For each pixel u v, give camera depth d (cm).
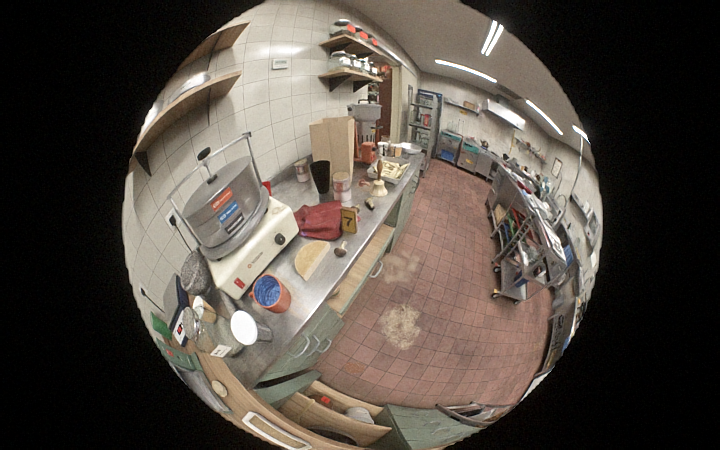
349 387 54.2
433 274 128.1
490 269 121.4
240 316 19.8
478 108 193.9
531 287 80.8
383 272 132.6
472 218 182.4
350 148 62.4
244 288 31.1
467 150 261.8
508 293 78.5
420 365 66.1
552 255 29.8
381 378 61.0
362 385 56.2
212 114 22.0
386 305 110.2
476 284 112.5
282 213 40.8
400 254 145.9
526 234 79.1
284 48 24.2
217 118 25.9
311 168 58.1
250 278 33.3
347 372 65.8
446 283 119.6
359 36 35.8
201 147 25.7
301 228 50.2
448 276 124.6
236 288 28.1
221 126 30.5
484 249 142.5
